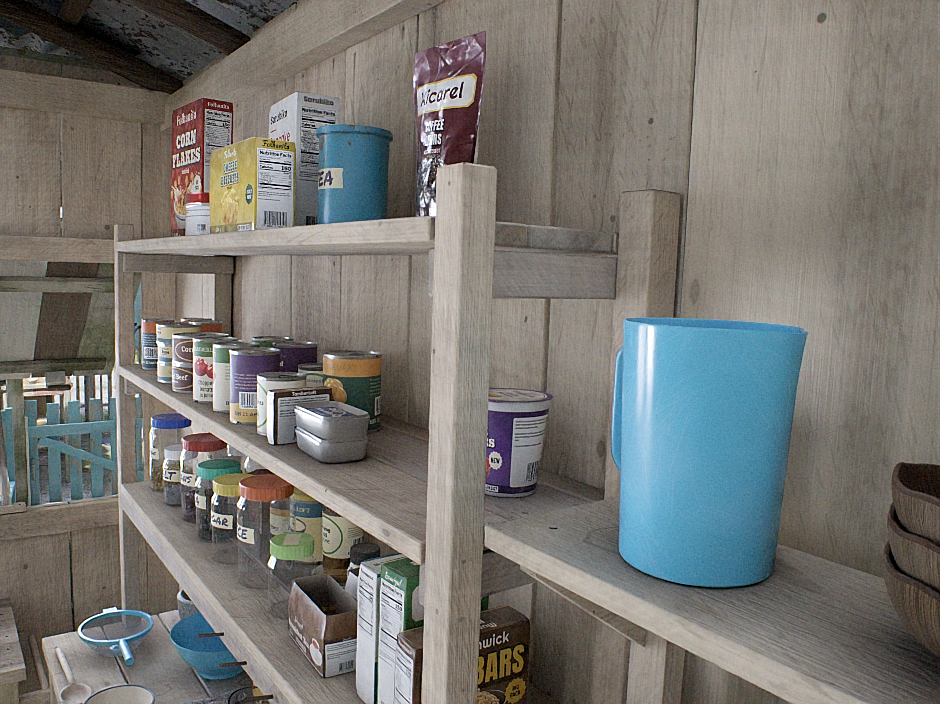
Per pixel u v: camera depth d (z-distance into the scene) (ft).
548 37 3.064
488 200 2.068
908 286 1.958
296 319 5.270
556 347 3.098
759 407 1.585
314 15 4.479
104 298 8.060
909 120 1.938
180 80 7.912
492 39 3.365
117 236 5.763
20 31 7.365
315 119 3.856
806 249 2.191
